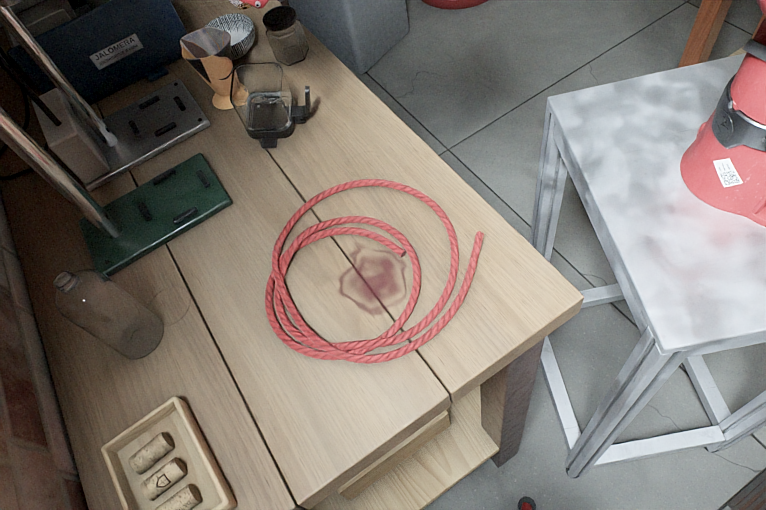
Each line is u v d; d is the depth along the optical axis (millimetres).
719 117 656
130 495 605
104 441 658
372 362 650
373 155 844
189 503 580
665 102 830
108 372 709
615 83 867
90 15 920
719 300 650
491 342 651
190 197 837
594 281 1646
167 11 985
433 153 827
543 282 683
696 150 725
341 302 712
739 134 634
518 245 717
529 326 654
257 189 843
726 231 698
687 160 745
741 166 662
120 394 689
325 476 597
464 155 1995
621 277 723
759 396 1069
